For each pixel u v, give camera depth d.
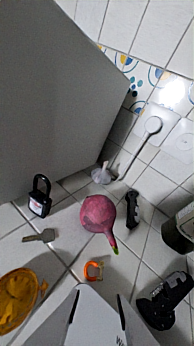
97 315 0.133
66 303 0.098
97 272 0.179
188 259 0.266
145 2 0.235
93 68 0.158
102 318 0.133
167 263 0.238
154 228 0.299
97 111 0.223
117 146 0.370
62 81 0.136
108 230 0.191
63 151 0.217
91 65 0.153
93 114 0.219
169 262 0.241
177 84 0.249
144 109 0.297
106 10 0.274
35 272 0.152
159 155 0.314
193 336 0.167
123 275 0.190
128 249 0.227
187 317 0.181
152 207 0.363
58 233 0.199
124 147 0.359
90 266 0.181
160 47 0.245
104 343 0.120
